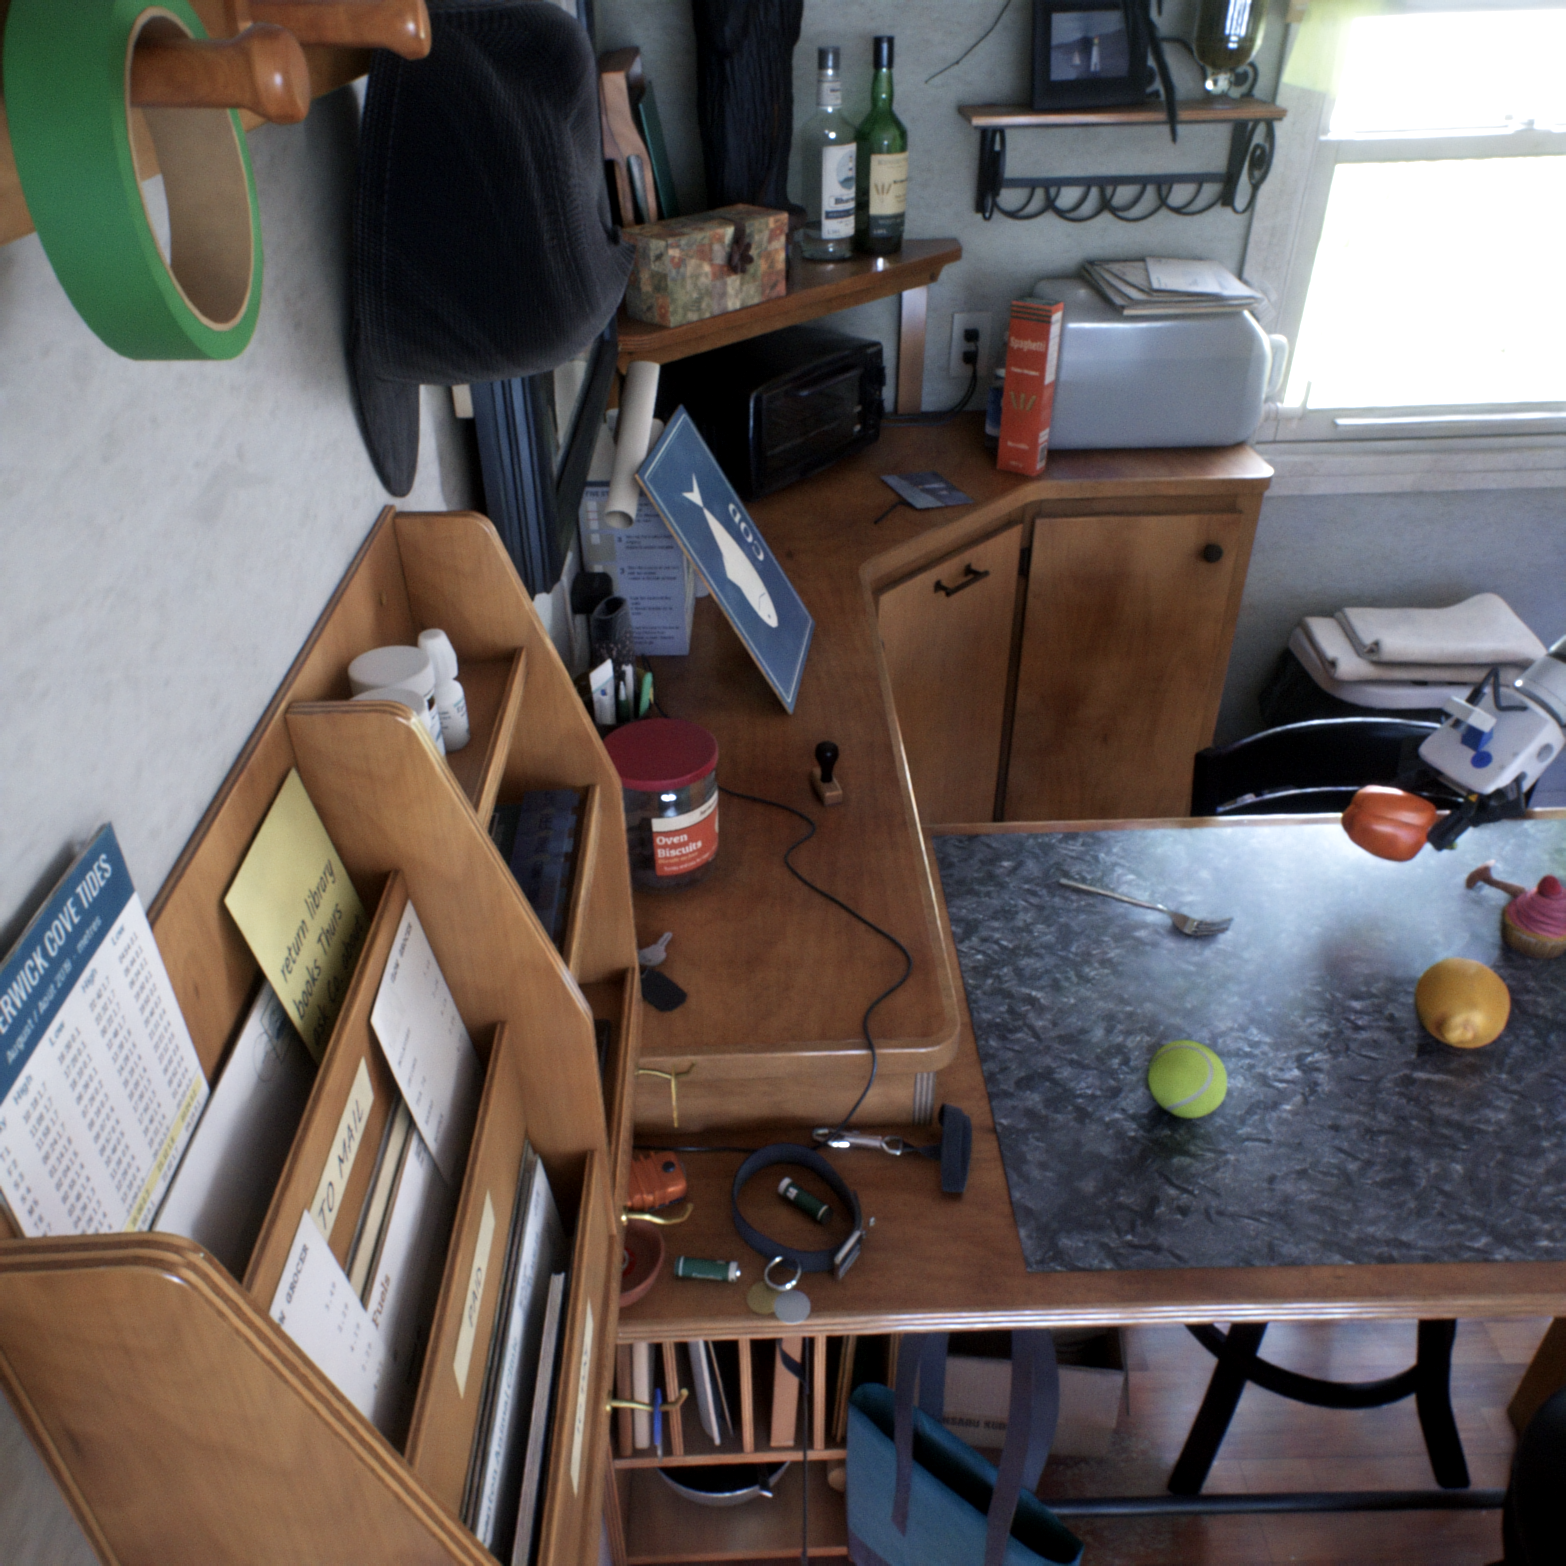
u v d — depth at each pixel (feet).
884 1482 4.501
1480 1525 5.752
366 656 2.079
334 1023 1.801
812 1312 3.263
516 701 2.432
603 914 2.927
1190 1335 6.476
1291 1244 3.420
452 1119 2.013
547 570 3.187
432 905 2.004
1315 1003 4.160
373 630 2.247
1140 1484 5.877
